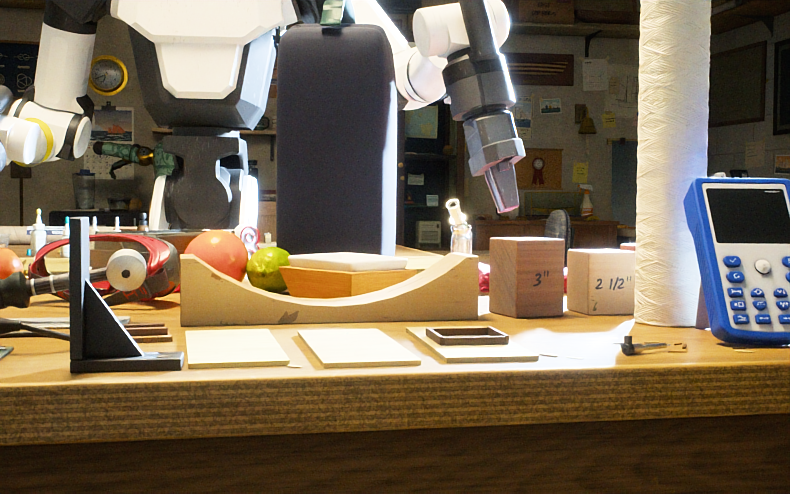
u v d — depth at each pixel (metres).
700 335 0.799
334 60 1.146
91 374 0.598
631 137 6.091
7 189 5.333
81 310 0.603
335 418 0.605
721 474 0.717
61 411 0.570
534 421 0.633
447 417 0.620
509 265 0.910
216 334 0.751
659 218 0.849
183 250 1.125
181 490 0.634
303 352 0.692
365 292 0.994
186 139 1.603
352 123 1.147
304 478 0.651
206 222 1.616
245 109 1.609
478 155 1.253
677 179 0.842
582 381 0.638
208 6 1.555
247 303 0.837
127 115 5.443
